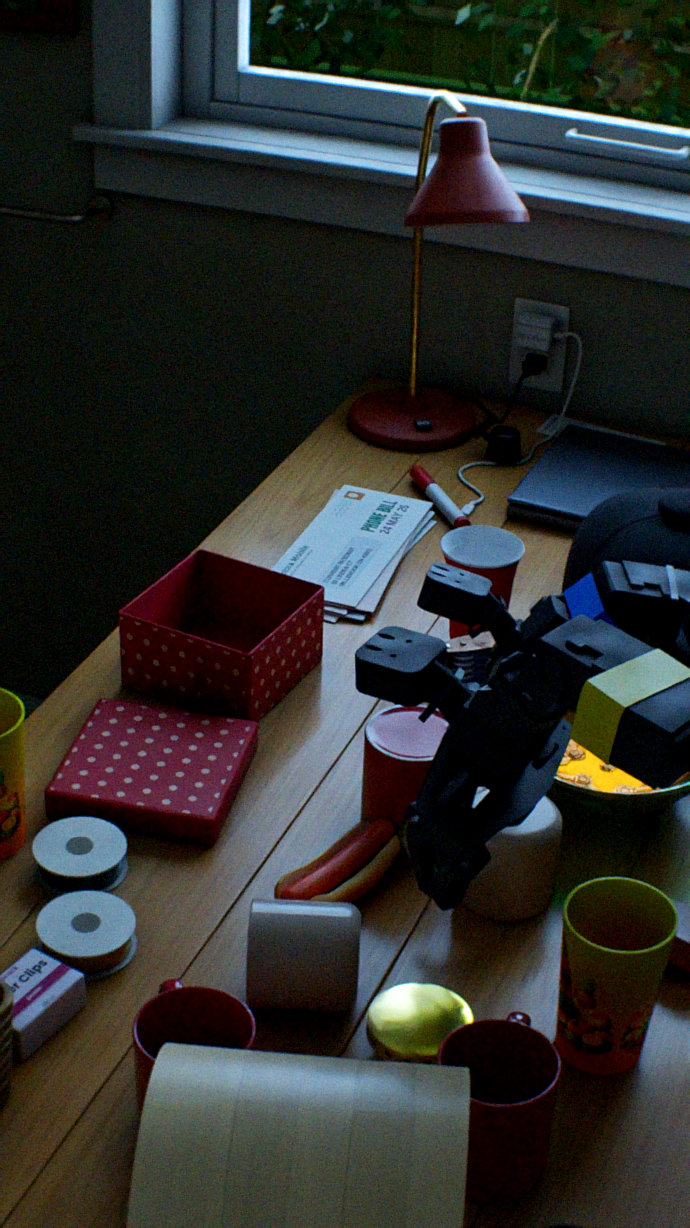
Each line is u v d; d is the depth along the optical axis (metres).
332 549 1.857
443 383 2.243
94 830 1.426
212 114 2.263
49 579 2.655
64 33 2.181
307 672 1.673
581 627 1.033
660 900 1.226
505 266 2.132
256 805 1.502
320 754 1.568
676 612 1.267
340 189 2.150
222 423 2.401
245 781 1.530
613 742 0.975
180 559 2.541
